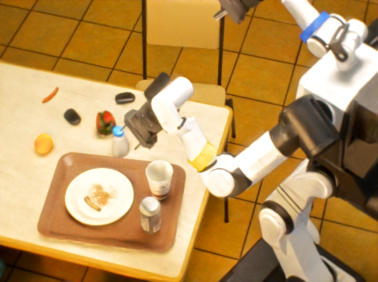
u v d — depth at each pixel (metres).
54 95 2.947
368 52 2.226
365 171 2.230
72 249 2.502
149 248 2.478
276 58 4.192
